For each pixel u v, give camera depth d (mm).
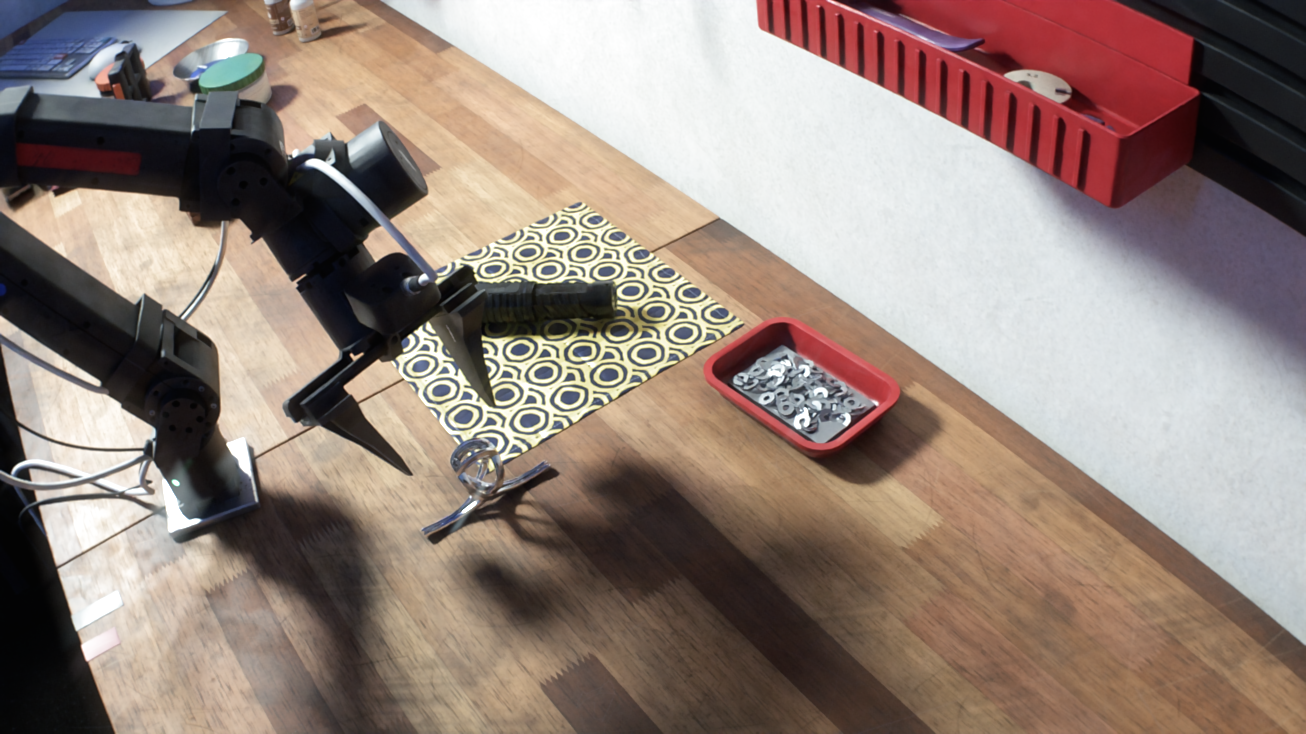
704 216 1074
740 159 1038
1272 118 511
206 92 1334
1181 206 628
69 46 1683
